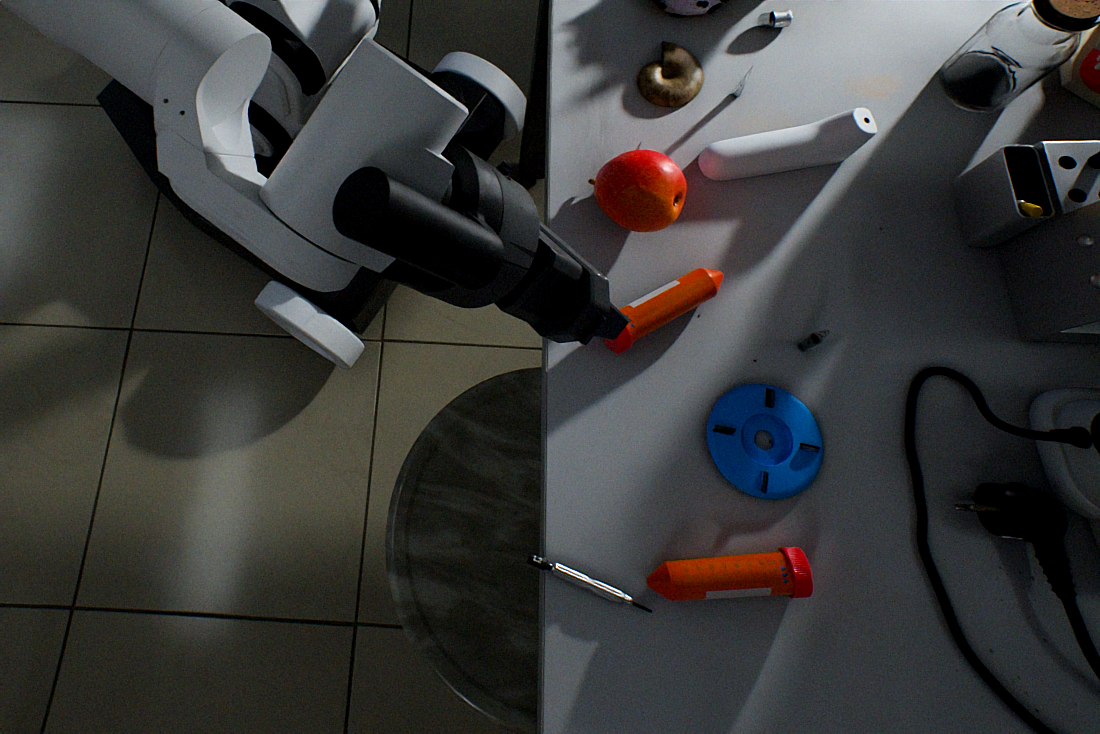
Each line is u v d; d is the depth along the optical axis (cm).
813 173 74.3
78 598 133.7
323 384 144.7
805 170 74.4
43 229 157.1
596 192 70.4
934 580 61.7
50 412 144.5
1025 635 61.1
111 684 129.2
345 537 135.6
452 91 136.8
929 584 62.1
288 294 130.5
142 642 131.1
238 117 45.0
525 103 147.7
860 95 77.0
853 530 63.6
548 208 73.9
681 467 65.6
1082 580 62.3
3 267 154.5
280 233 39.2
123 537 136.8
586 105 77.6
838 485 64.7
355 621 131.3
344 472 139.3
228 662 129.7
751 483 64.0
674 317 67.9
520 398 92.1
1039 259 66.1
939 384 67.3
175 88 39.5
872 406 66.8
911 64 78.0
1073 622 59.6
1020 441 65.6
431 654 83.2
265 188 40.6
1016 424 66.1
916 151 74.8
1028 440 65.6
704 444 66.1
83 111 166.0
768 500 64.5
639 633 61.4
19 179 161.0
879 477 64.9
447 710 126.4
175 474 140.1
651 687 60.2
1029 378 67.3
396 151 38.8
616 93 77.9
